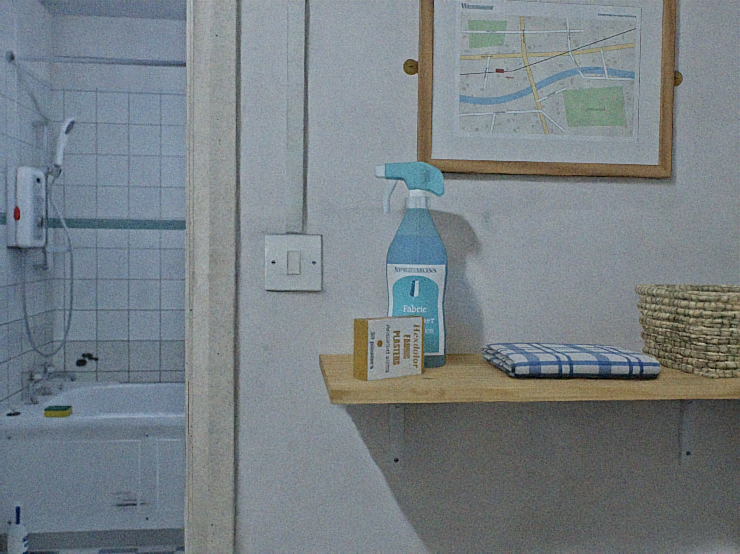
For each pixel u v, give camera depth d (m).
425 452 1.095
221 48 1.019
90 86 3.395
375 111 1.066
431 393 0.826
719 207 1.137
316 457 1.075
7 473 2.767
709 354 0.914
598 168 1.093
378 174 0.975
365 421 1.082
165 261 3.468
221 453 1.041
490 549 1.114
